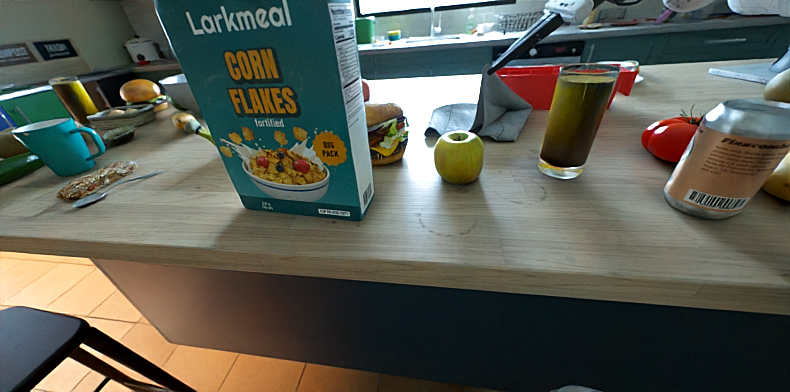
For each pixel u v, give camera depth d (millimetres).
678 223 315
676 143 389
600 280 272
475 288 308
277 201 386
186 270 865
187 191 478
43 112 1981
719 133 280
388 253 315
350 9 281
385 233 343
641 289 269
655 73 850
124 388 1074
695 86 714
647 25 1866
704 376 736
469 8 2414
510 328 759
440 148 405
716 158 287
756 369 688
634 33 1817
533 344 782
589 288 280
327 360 1052
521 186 403
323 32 247
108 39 2764
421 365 954
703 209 310
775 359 658
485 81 558
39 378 506
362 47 2271
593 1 449
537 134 550
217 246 350
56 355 527
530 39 497
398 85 1013
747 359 674
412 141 574
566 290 287
